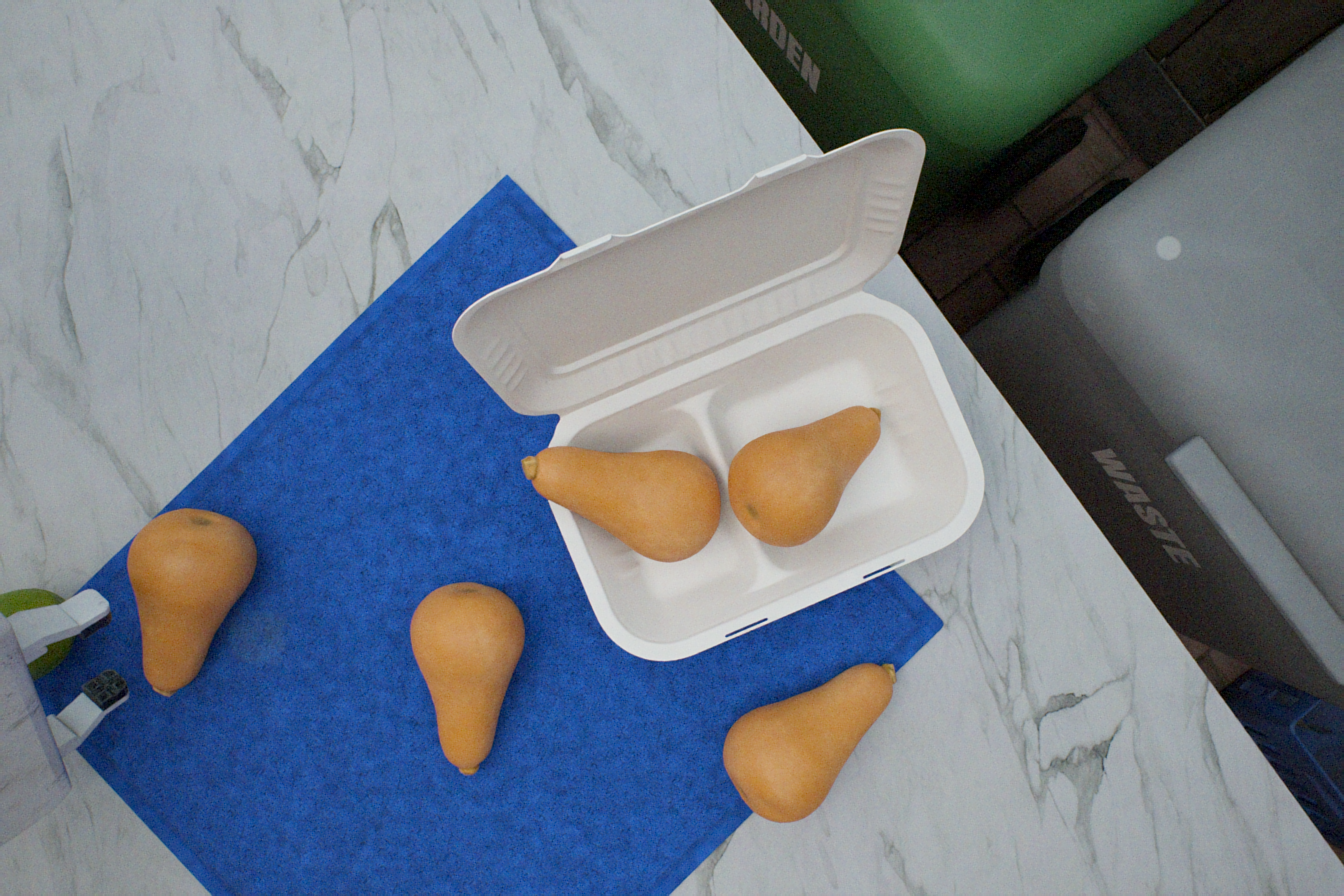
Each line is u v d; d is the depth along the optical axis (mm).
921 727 544
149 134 557
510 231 551
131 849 541
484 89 559
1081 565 548
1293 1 997
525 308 401
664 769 539
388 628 542
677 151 557
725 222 400
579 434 502
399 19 560
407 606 542
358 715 540
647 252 398
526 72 559
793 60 761
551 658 541
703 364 499
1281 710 1221
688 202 556
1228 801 543
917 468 535
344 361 548
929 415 510
